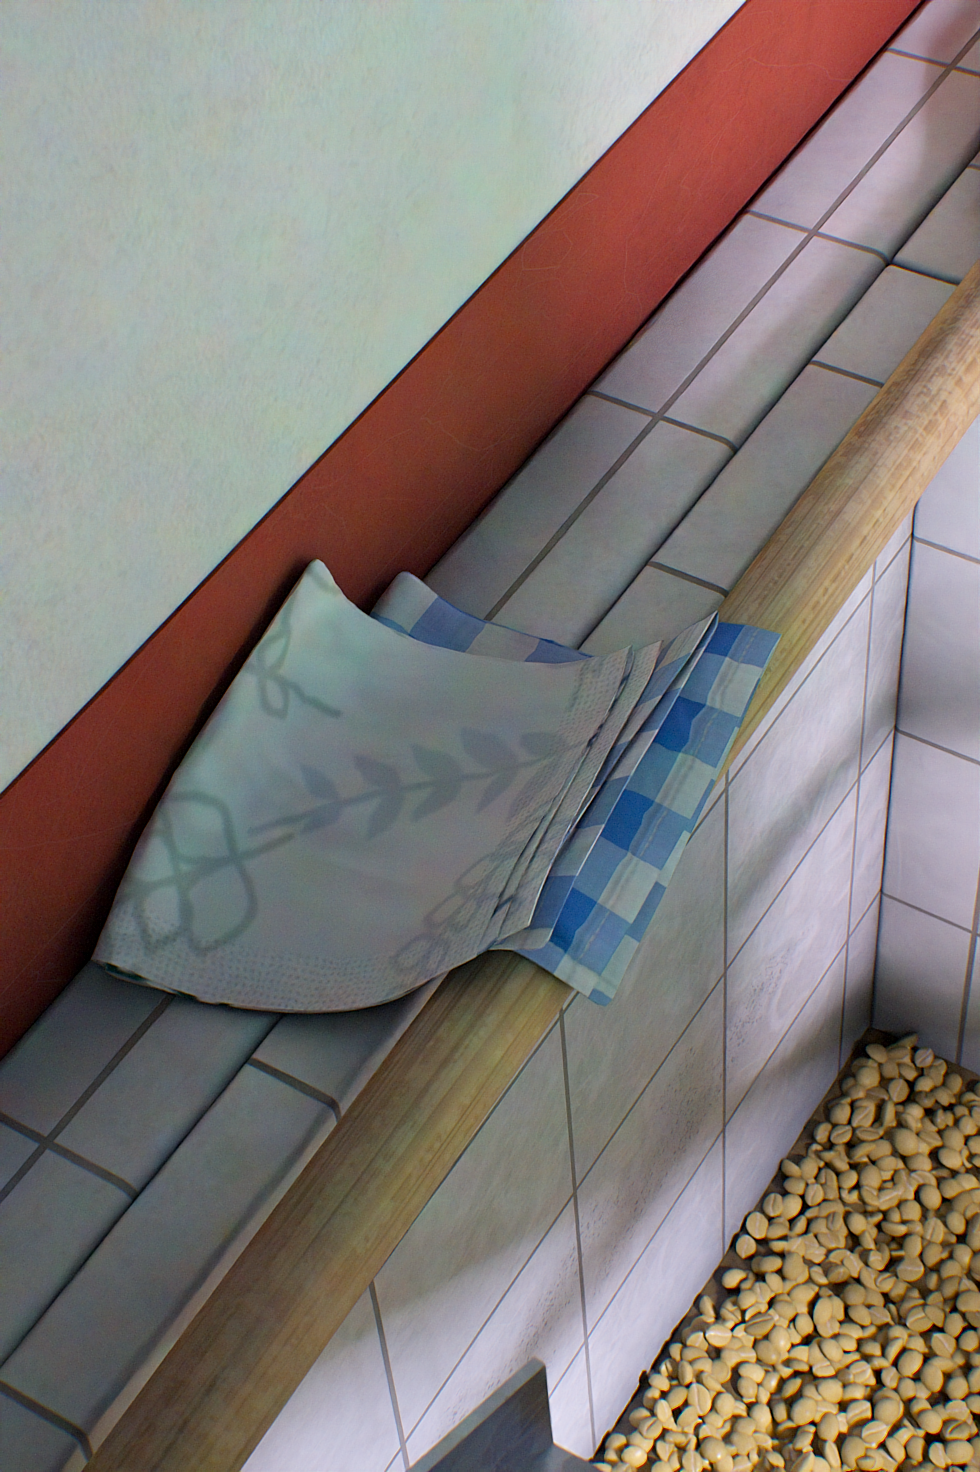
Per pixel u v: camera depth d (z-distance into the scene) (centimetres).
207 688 72.1
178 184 62.1
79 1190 66.9
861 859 105.4
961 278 88.4
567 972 67.1
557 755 72.5
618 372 86.3
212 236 64.1
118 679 67.9
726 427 84.2
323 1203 62.7
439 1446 49.6
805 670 89.1
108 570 65.8
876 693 97.9
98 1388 63.3
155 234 62.0
